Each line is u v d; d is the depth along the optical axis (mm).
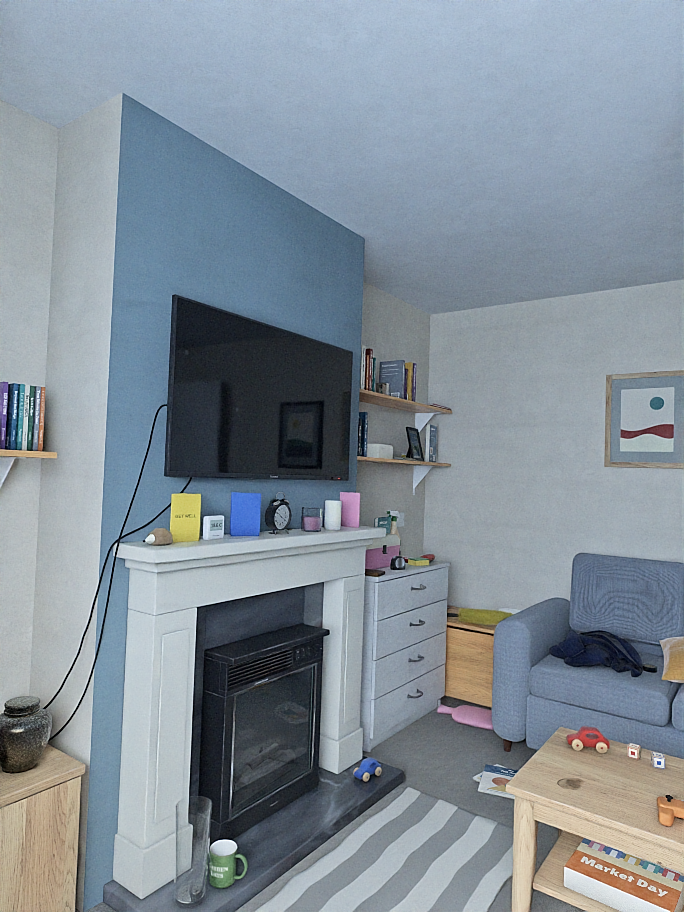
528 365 3724
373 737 2781
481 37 1525
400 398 3387
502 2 1411
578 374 3548
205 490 2075
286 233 2401
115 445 1793
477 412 3904
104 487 1765
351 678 2553
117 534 1801
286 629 2354
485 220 2603
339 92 1766
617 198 2359
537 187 2294
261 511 2299
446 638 3484
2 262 1867
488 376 3872
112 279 1784
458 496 3953
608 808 1588
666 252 2886
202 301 2057
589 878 1642
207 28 1528
